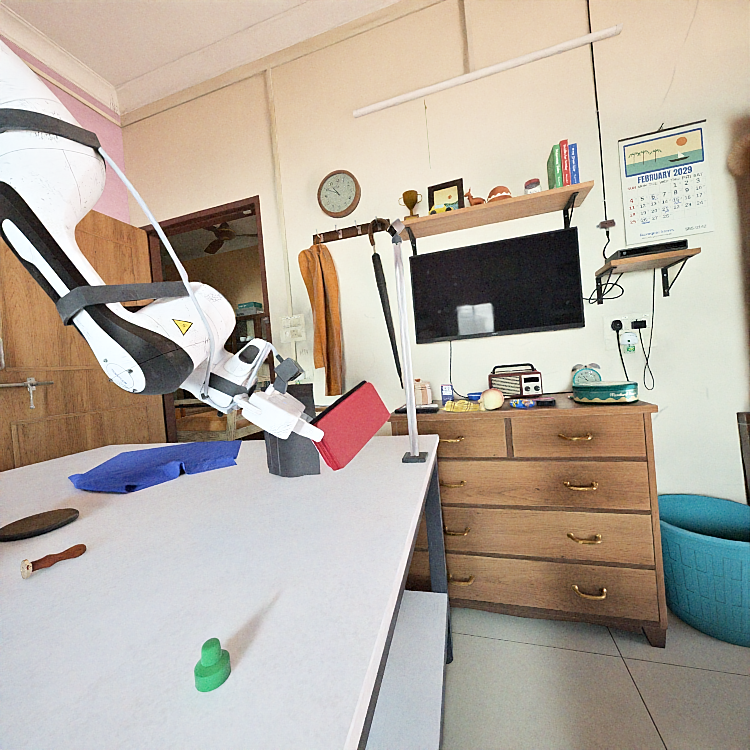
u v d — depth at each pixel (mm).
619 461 1102
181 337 407
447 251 1582
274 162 1919
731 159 1330
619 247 1449
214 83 2017
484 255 1534
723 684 963
